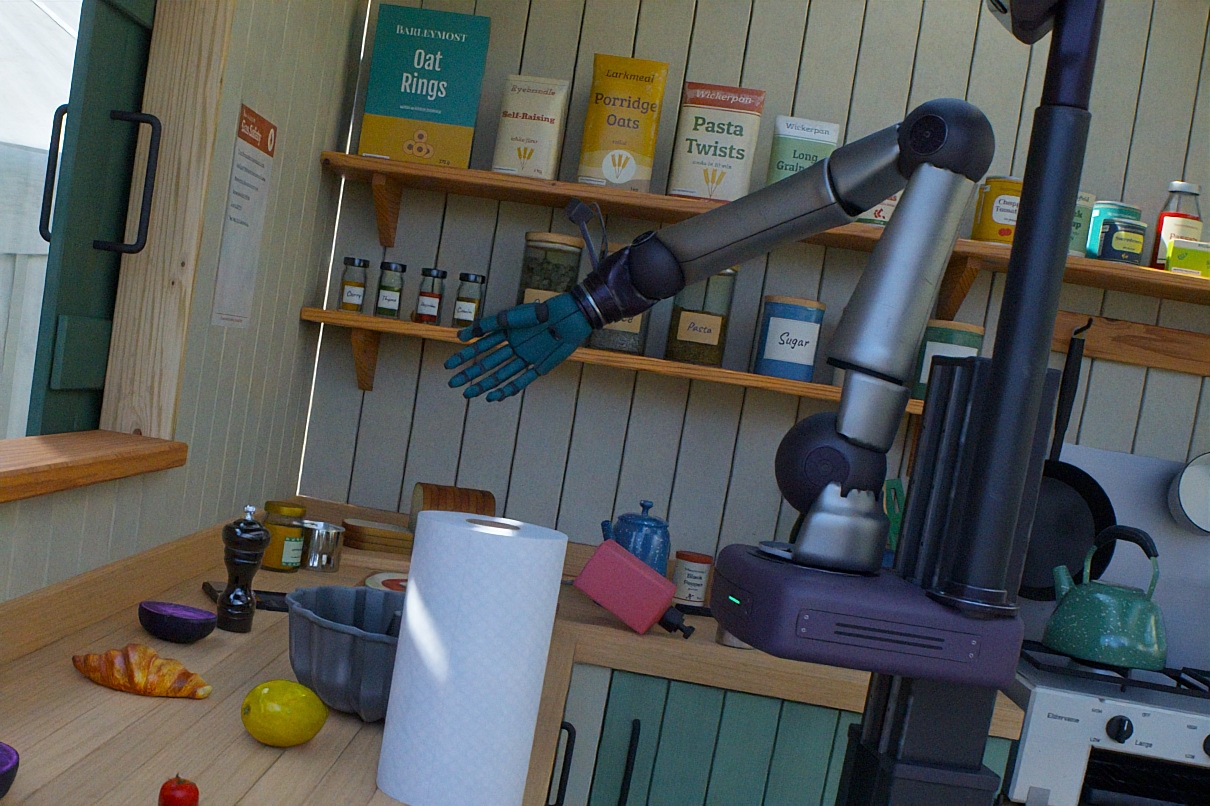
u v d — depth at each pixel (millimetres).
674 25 2602
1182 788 2224
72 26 4904
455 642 1209
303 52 2302
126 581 1833
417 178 2541
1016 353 1407
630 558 2237
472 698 1211
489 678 1209
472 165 2697
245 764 1282
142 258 1937
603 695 2170
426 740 1225
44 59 4422
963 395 1533
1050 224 1386
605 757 2178
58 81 4298
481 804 1226
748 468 2657
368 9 2705
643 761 2168
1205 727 2071
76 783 1165
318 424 2802
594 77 2527
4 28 4501
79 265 1845
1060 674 2242
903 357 1537
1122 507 2533
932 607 1443
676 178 2500
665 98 2619
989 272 2541
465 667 1208
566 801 2196
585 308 1752
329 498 2812
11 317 3797
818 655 1453
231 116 1985
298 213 2454
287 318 2509
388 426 2776
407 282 2742
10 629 1487
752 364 2637
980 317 2551
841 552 1544
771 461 2647
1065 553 2524
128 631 1731
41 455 1554
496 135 2683
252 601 1814
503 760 1227
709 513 2678
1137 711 2088
